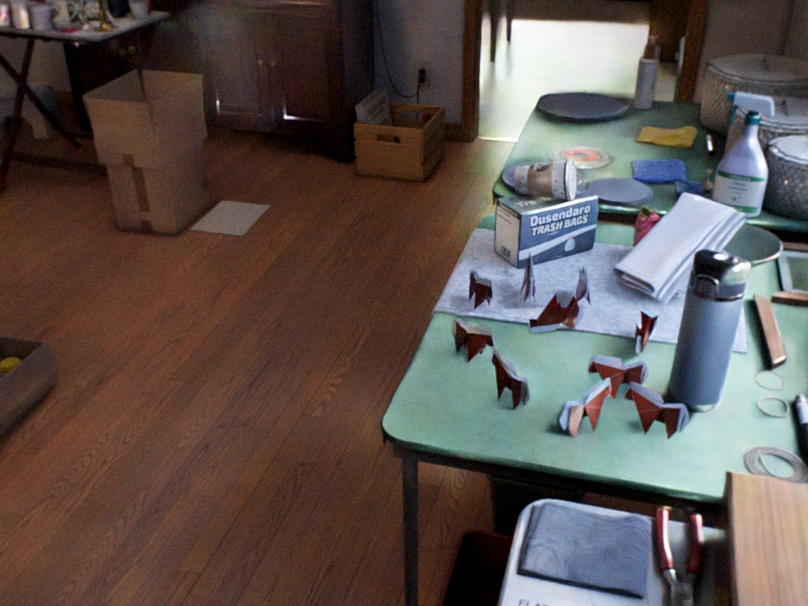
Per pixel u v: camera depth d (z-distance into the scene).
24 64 4.016
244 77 4.124
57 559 2.019
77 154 4.335
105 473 2.275
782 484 0.990
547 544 1.044
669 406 1.257
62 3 3.585
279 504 2.169
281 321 2.928
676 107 2.618
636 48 6.032
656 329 1.524
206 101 4.243
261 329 2.886
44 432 2.426
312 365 2.699
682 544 1.053
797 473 1.204
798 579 0.870
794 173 1.879
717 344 1.252
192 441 2.385
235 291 3.110
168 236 3.509
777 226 1.904
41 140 4.520
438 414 1.328
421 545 2.045
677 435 1.278
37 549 2.047
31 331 2.890
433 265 3.267
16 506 2.172
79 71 4.362
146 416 2.484
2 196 3.883
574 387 1.385
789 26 3.748
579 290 1.574
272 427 2.435
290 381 2.626
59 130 4.262
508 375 1.328
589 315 1.568
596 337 1.512
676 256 1.590
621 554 1.018
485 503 2.164
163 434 2.413
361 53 4.164
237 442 2.380
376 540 2.060
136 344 2.814
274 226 3.580
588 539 1.051
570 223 1.727
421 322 2.913
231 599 1.913
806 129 2.024
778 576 0.874
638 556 1.018
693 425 1.298
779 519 0.943
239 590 1.934
